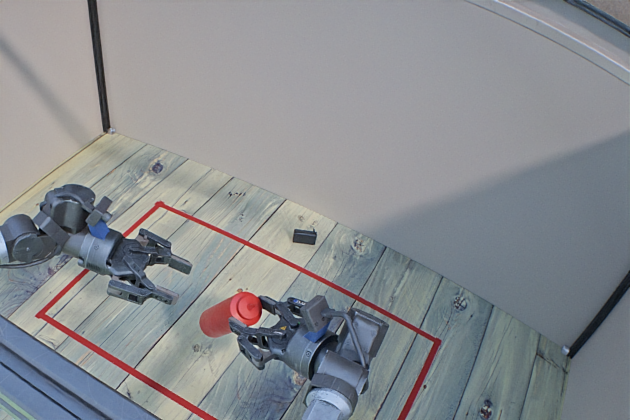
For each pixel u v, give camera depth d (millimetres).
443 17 794
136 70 1406
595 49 316
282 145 1317
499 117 875
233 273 1294
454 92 906
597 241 887
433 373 1118
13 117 1316
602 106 683
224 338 1187
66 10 1230
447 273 1265
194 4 1123
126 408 142
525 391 1078
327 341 704
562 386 1079
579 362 1052
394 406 1076
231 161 1470
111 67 1449
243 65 1193
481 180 1013
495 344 1156
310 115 1193
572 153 804
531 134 847
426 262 1288
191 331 1200
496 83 824
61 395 150
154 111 1495
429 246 1246
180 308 1237
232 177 1508
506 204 1008
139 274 810
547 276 1049
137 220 1411
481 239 1122
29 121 1374
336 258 1317
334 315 647
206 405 1095
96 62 1442
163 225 1396
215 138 1439
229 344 1177
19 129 1360
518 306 1170
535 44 701
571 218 905
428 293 1249
